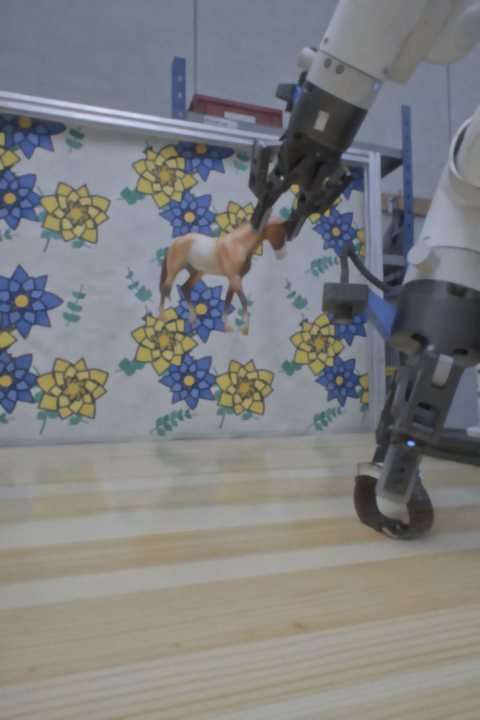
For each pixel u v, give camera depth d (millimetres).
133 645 204
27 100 935
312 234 1142
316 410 1113
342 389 1150
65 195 989
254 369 1081
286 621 224
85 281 993
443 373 315
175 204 1058
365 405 1173
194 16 1921
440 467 646
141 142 1035
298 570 286
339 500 461
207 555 313
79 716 161
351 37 453
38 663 192
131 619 227
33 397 941
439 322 352
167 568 291
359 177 1199
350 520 392
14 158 961
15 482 561
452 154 359
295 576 277
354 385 1164
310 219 1143
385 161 1665
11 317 944
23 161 963
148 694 172
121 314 998
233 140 1058
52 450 847
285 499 467
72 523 389
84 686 177
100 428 980
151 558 308
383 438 408
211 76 1928
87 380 983
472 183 342
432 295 360
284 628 218
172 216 1054
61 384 963
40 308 955
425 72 2274
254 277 1093
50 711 163
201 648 202
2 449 866
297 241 1132
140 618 228
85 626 221
